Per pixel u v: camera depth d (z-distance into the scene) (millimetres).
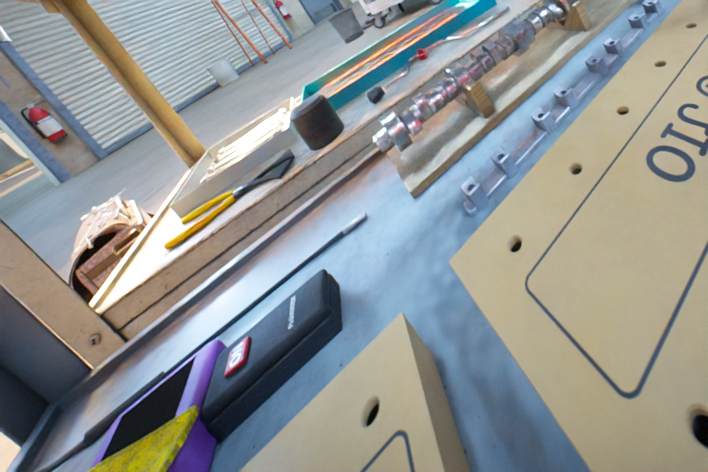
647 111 284
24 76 3764
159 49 4899
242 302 369
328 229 413
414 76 767
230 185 693
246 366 260
